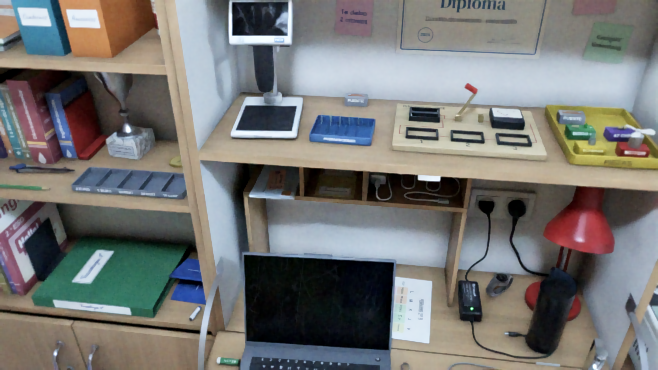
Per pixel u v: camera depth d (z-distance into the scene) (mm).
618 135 1025
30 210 1377
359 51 1168
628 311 1099
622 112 1123
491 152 985
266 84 1045
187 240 1527
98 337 1333
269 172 1291
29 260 1387
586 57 1105
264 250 1439
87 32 956
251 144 1037
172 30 893
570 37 1092
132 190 1129
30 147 1233
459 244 1222
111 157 1277
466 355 1203
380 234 1422
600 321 1241
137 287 1360
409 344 1229
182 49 909
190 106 964
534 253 1386
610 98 1147
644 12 1049
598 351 1038
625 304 1115
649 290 1039
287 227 1452
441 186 1244
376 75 1191
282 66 1210
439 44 1135
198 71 987
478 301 1302
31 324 1343
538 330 1176
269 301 1169
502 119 1054
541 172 946
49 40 975
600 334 1236
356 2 1113
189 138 1000
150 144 1304
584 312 1311
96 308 1323
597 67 1116
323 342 1188
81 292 1346
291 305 1167
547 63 1126
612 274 1194
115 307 1312
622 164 952
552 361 1188
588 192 1067
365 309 1155
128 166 1241
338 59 1184
